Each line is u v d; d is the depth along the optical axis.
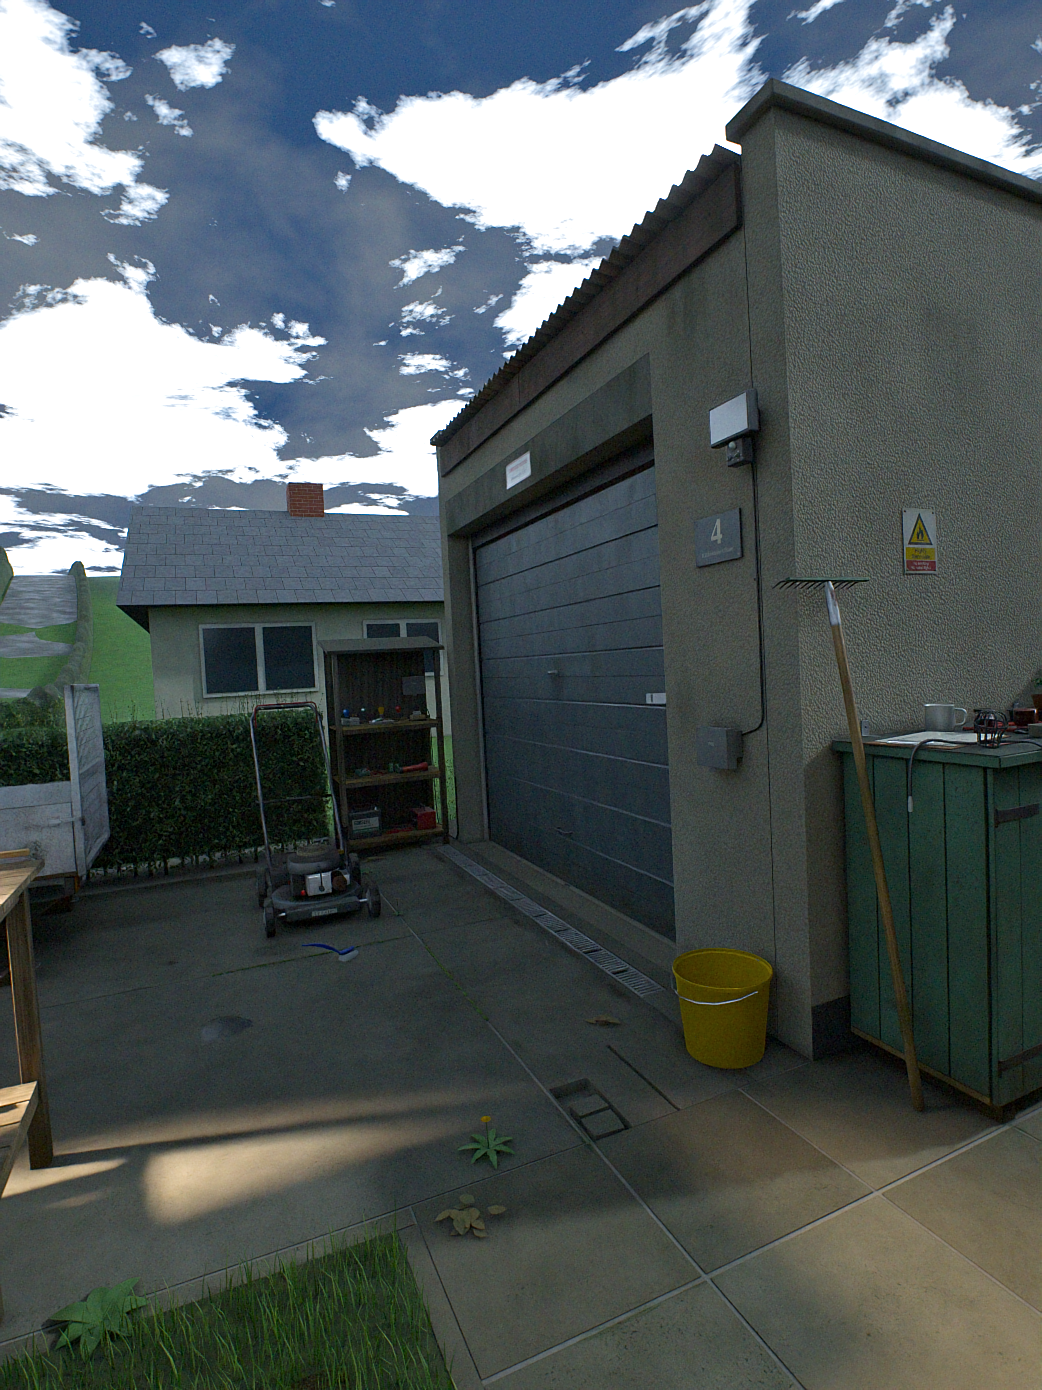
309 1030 2.382
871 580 2.119
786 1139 1.719
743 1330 1.226
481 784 4.866
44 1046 2.343
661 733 2.939
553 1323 1.262
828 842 2.060
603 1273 1.364
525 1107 1.906
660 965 2.754
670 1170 1.637
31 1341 1.260
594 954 2.893
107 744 4.125
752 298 2.078
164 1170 1.715
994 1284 1.281
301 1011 2.521
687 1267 1.367
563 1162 1.684
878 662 2.134
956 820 1.736
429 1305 1.311
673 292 2.412
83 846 3.047
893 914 1.917
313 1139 1.813
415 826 4.909
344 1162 1.720
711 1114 1.832
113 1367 1.199
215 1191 1.637
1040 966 1.733
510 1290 1.337
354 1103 1.960
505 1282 1.355
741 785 2.260
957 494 2.273
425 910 3.529
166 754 4.252
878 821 1.945
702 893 2.476
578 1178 1.628
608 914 3.342
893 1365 1.145
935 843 1.791
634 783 3.150
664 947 2.924
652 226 2.409
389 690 5.040
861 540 2.101
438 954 2.974
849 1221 1.454
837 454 2.059
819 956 2.052
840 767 2.076
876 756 1.938
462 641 4.806
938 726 2.093
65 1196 1.635
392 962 2.914
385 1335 1.250
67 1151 1.799
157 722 4.368
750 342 2.103
